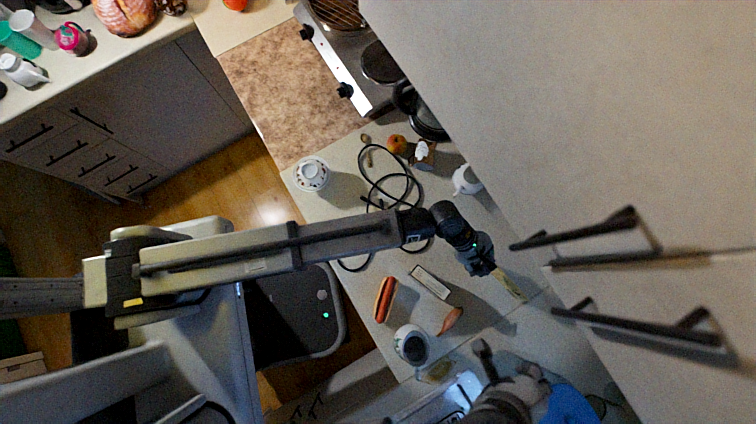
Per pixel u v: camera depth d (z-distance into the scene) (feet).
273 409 5.302
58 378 1.355
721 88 0.482
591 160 0.802
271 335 4.723
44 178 6.149
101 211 6.004
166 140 4.889
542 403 1.084
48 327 5.581
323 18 3.022
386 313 2.650
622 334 1.061
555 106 0.816
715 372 0.777
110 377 1.611
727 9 0.427
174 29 3.332
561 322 2.704
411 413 2.565
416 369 2.277
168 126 4.657
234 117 5.305
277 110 3.123
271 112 3.119
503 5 0.788
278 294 4.841
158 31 3.318
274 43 3.277
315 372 5.417
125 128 4.246
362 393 3.294
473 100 1.144
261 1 3.378
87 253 5.845
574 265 1.121
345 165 2.997
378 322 2.603
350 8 3.043
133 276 1.547
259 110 3.125
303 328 4.741
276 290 4.853
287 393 5.352
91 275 1.617
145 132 4.508
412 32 1.267
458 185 2.695
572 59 0.698
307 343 4.698
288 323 4.756
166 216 5.975
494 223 2.879
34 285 1.664
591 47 0.642
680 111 0.554
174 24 3.333
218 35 3.297
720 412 0.827
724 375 0.756
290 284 4.869
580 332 2.686
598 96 0.689
